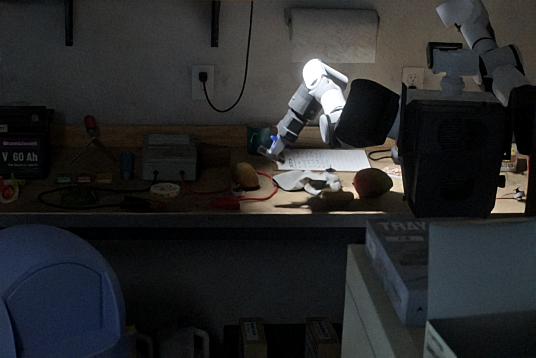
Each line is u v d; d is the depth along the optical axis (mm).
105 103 4109
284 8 4067
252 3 3981
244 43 4092
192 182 3840
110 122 4132
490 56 3293
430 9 4119
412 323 1332
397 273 1362
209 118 4163
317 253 4364
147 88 4108
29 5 3976
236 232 3670
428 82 4201
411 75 4181
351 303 1528
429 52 3069
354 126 3032
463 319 1238
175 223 3596
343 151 4173
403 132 3006
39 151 3782
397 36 4138
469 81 4215
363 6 4092
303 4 4070
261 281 4377
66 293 2954
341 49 3997
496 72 3268
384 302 1395
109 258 4290
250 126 4134
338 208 3674
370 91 3055
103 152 3966
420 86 4198
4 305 2835
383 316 1360
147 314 4374
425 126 2912
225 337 4112
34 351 2913
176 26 4050
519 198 3813
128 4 4009
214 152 3955
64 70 4058
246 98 4154
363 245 1552
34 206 3591
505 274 1241
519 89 3112
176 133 4147
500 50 3303
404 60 4167
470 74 3077
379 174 3741
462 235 1223
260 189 3804
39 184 3769
